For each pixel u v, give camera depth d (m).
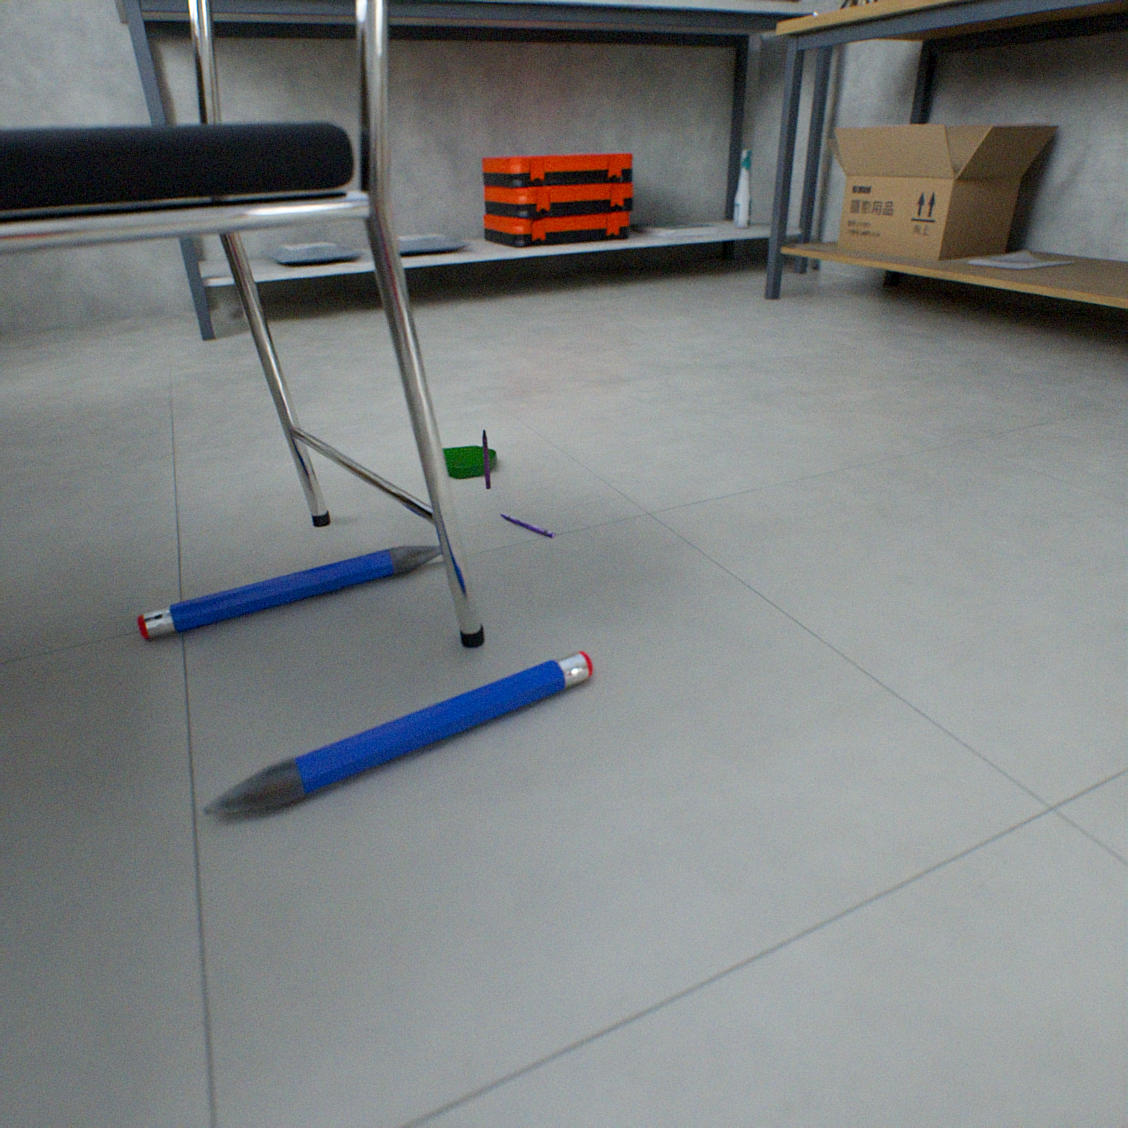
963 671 0.730
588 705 0.704
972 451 1.234
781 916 0.505
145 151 0.455
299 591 0.867
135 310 2.501
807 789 0.604
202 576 0.941
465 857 0.557
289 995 0.468
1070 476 1.134
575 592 0.881
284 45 2.358
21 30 2.095
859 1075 0.417
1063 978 0.460
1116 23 1.828
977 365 1.694
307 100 2.446
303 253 2.272
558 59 2.701
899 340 1.918
